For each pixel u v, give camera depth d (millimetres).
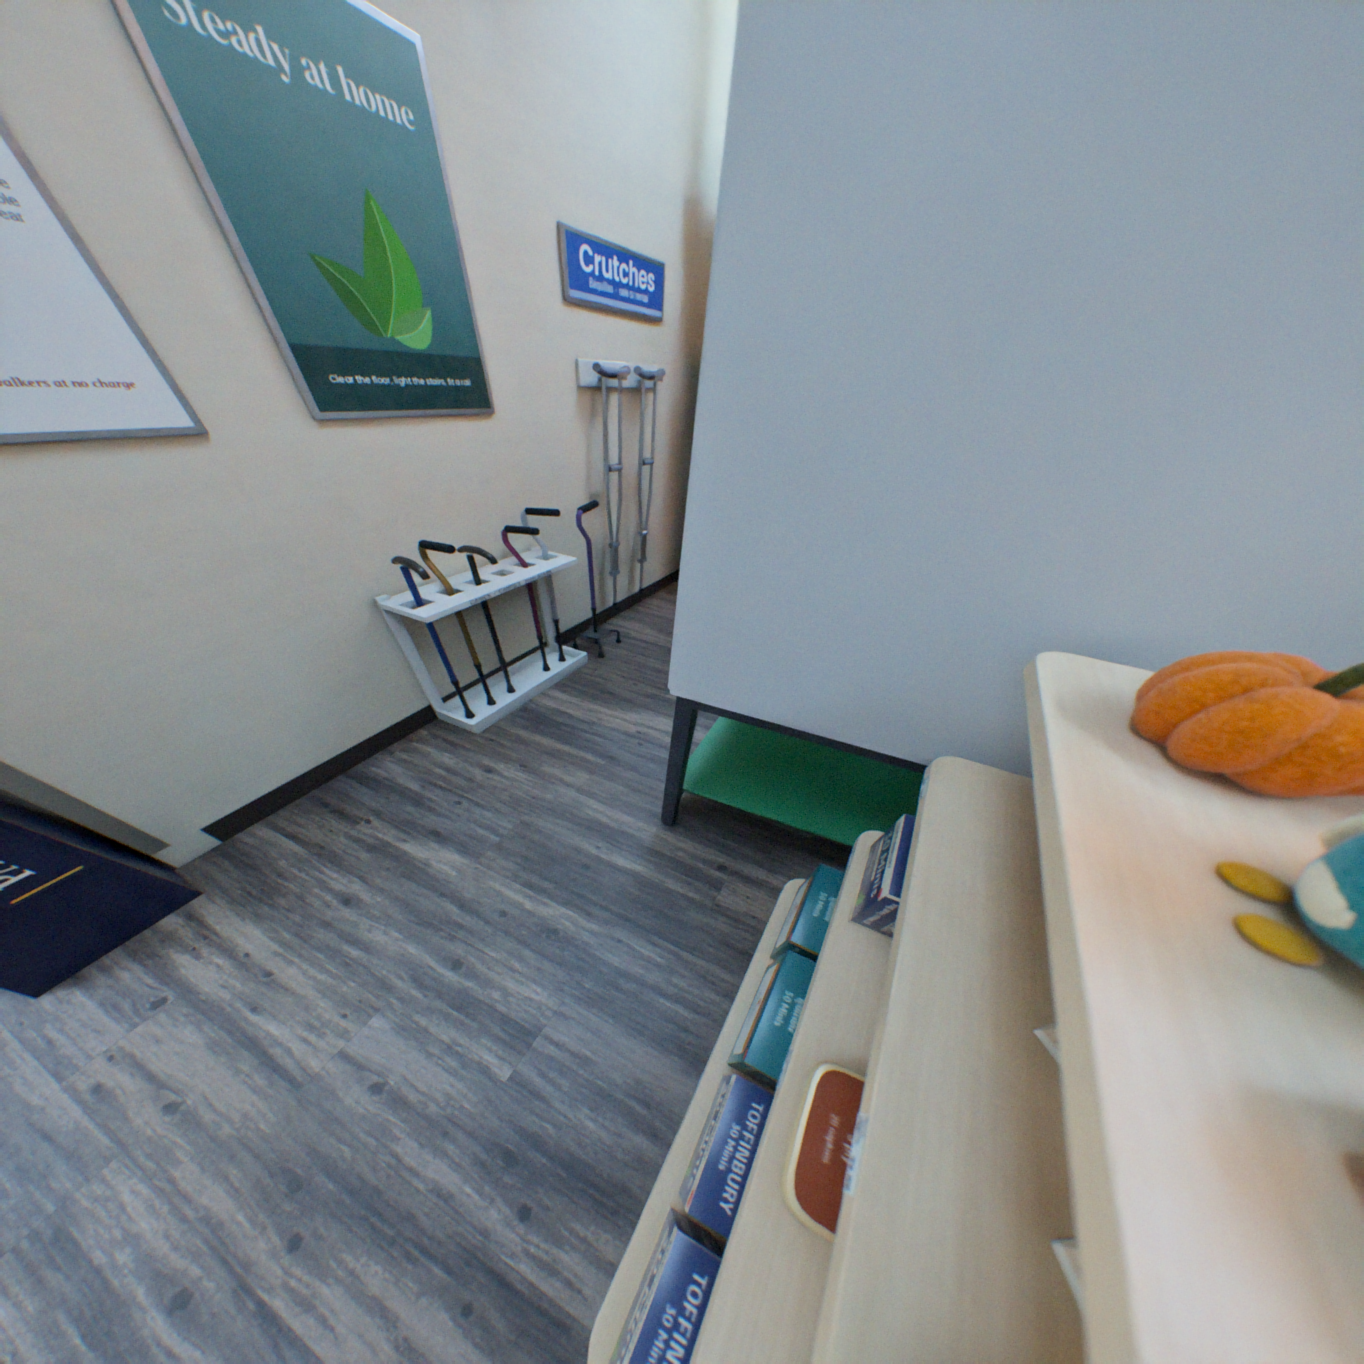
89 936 976
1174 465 410
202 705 1074
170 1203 736
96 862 926
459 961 1057
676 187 1549
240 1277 683
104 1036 904
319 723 1347
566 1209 759
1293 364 347
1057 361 391
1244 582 451
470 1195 765
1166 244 330
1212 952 238
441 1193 764
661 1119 858
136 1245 701
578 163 1233
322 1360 632
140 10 624
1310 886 237
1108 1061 195
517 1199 764
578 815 1421
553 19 1036
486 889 1204
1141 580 481
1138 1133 177
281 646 1161
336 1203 748
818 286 413
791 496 554
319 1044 916
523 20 991
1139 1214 159
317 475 1056
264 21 710
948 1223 298
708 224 1761
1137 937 242
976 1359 256
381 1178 774
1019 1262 286
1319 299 323
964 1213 302
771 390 484
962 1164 321
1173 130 298
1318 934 235
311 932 1088
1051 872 286
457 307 1132
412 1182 772
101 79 629
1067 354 386
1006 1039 385
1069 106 306
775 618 690
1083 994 218
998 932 462
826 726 815
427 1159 795
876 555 566
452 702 1756
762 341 457
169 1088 848
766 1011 770
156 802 1085
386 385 1080
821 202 377
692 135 1506
